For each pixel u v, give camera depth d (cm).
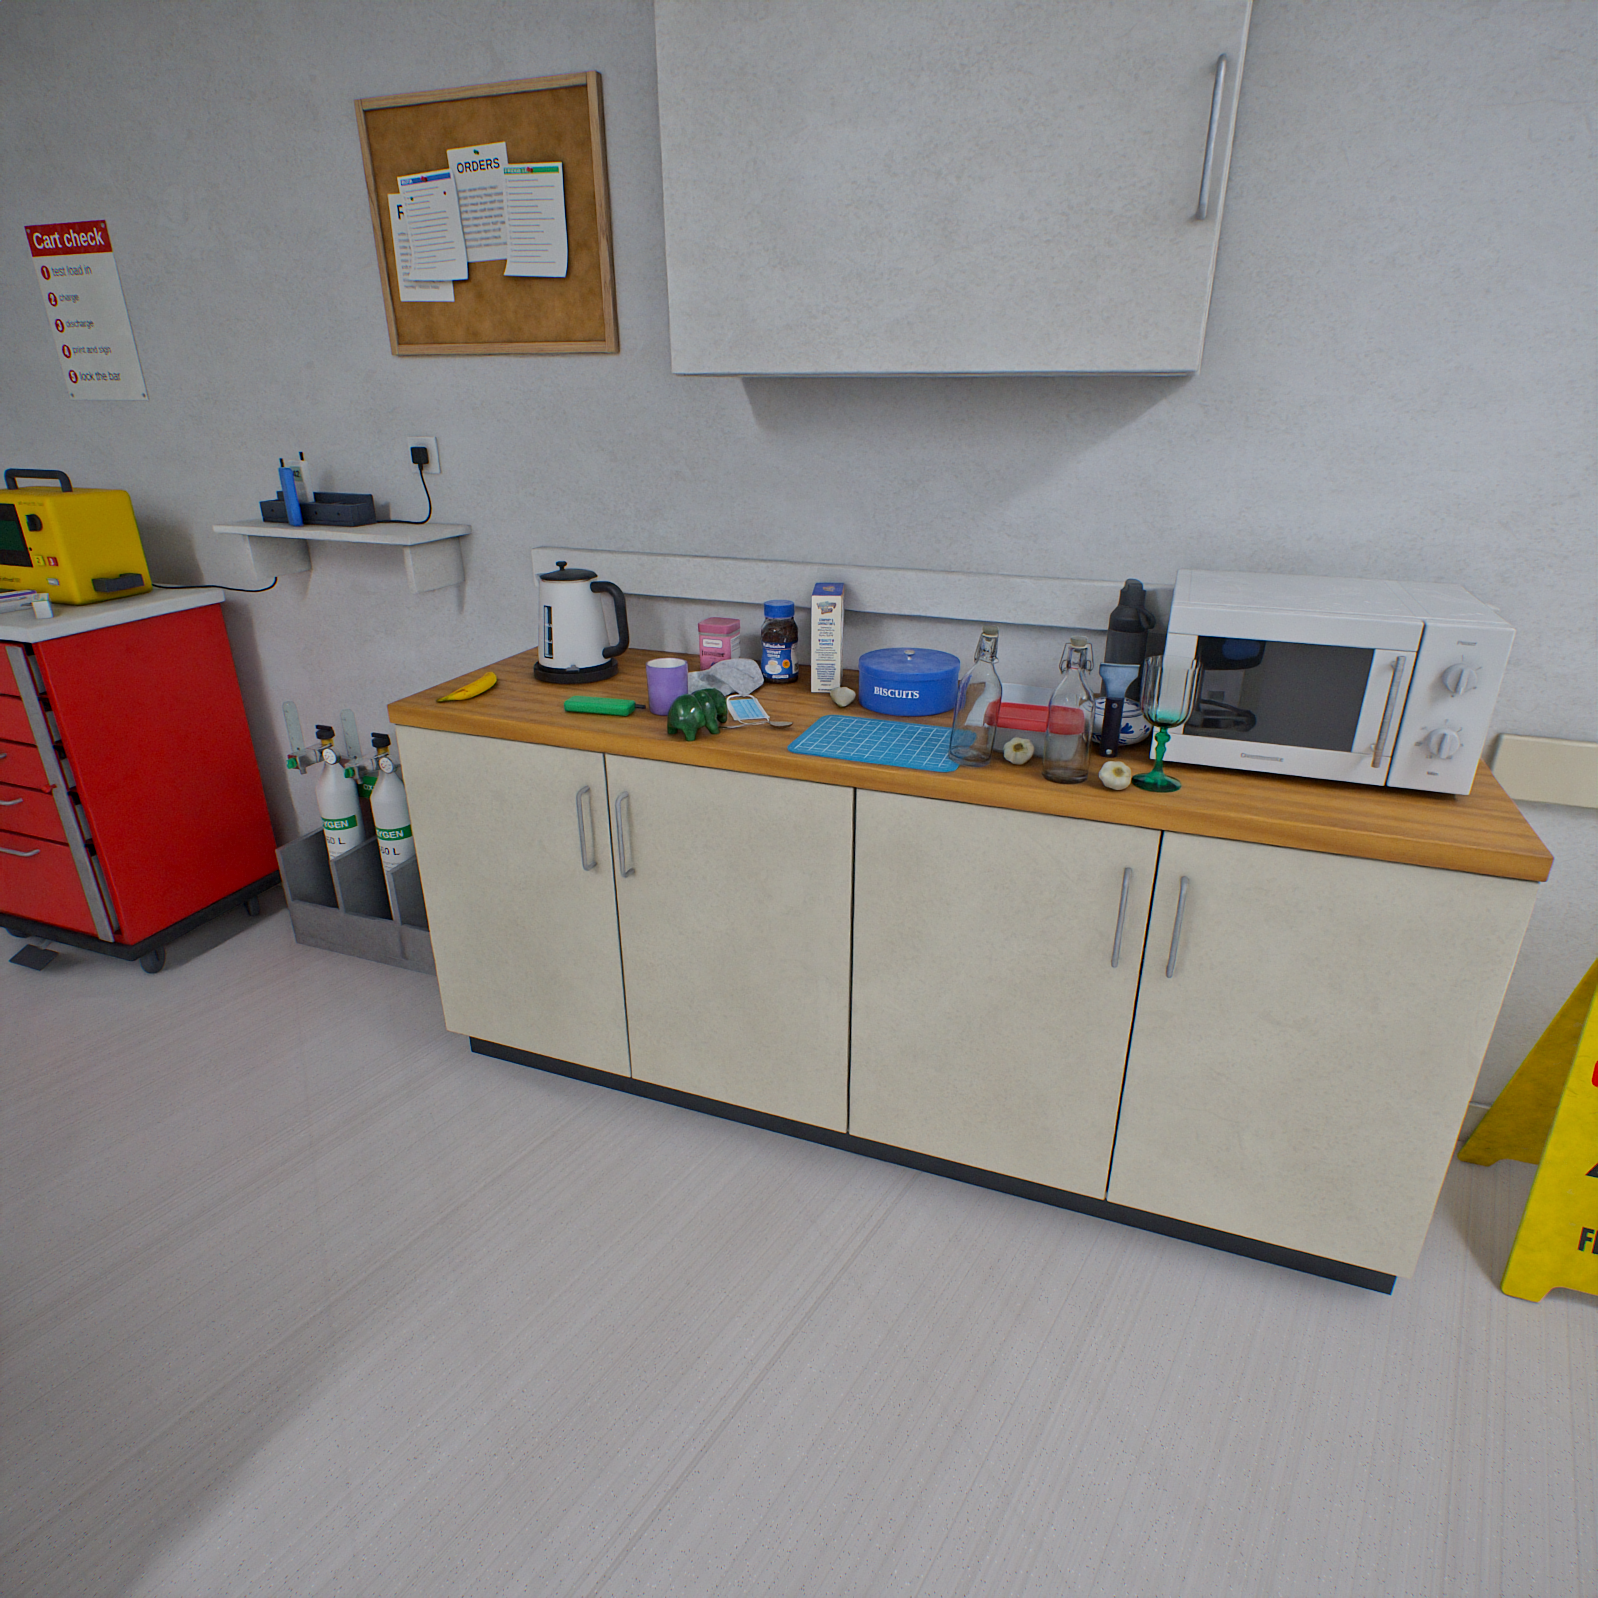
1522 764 178.2
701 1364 161.7
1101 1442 149.7
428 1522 139.2
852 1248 183.4
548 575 204.5
